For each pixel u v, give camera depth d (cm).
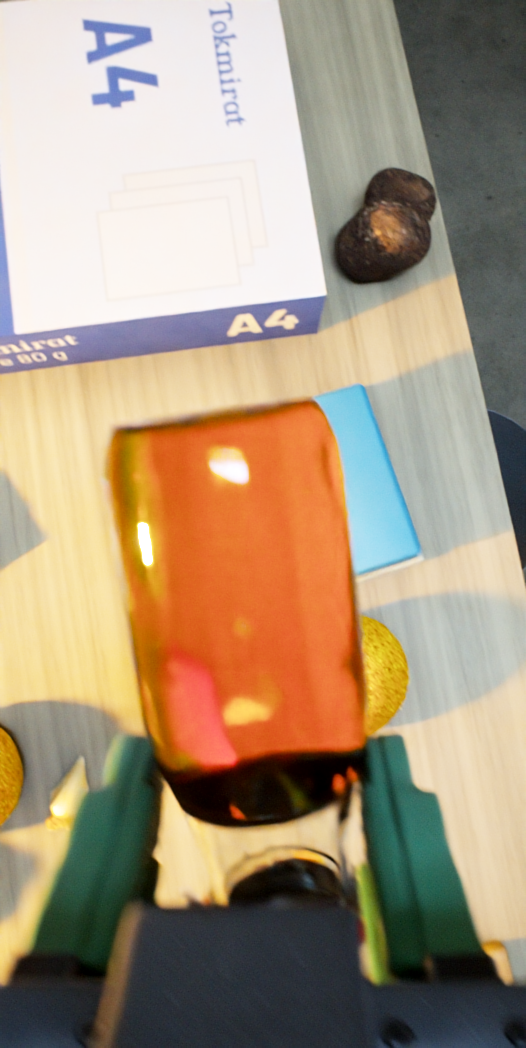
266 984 8.8
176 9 45.7
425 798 16.4
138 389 48.5
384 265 46.2
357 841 45.0
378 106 51.6
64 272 43.2
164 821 44.9
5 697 45.7
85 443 47.9
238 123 44.8
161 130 44.6
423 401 48.8
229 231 43.8
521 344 144.2
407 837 15.3
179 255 43.5
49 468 47.7
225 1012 8.5
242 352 49.0
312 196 50.6
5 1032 10.5
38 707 45.6
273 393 48.7
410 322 49.5
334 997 8.6
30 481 47.5
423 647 46.7
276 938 9.4
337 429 44.7
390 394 48.8
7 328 42.7
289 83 45.2
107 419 48.2
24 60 45.0
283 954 9.2
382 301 49.7
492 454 48.4
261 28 45.7
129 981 8.9
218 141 44.6
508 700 46.3
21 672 45.9
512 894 44.8
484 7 154.2
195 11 45.7
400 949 12.9
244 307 43.6
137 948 9.3
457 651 46.7
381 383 48.9
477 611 47.0
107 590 46.7
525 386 143.1
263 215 44.0
